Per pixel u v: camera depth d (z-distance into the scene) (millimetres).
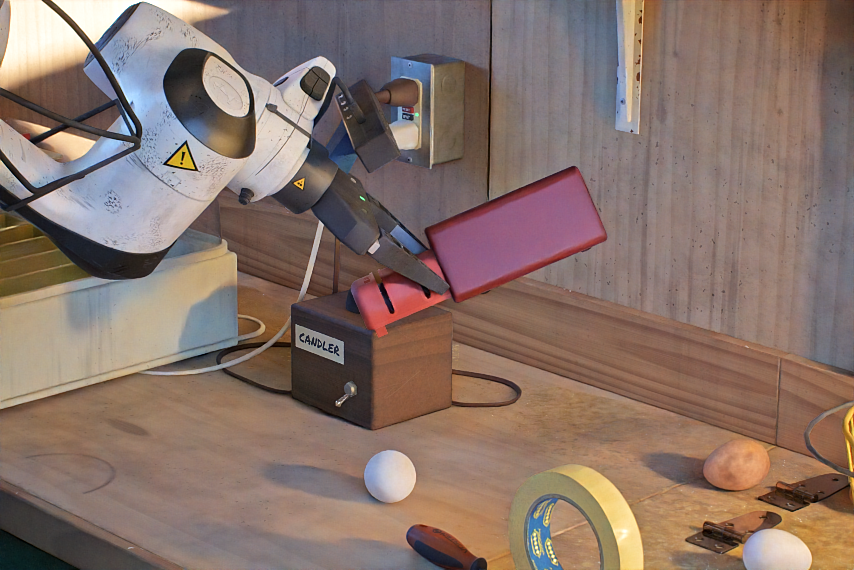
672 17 1979
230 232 2483
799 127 1900
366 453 1942
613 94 2048
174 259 2121
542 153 2129
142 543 1746
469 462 1924
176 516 1800
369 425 1994
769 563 1660
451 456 1937
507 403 2059
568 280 2137
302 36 2352
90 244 1659
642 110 2026
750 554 1667
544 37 2097
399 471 1808
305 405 2061
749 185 1952
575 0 2059
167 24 1702
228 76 1675
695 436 1991
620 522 1562
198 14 2474
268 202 2449
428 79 2150
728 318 2000
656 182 2031
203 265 2150
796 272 1933
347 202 1766
